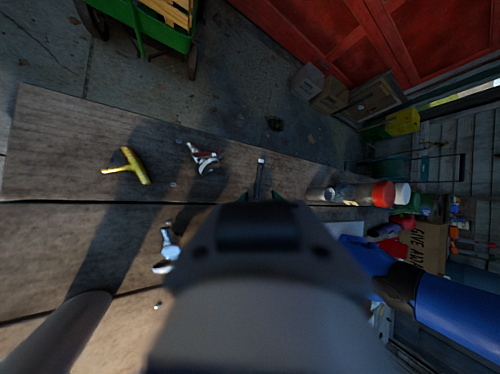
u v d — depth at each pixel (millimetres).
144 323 161
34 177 119
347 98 1467
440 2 942
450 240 1515
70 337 96
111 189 144
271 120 1245
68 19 630
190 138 181
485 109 1543
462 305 184
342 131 1875
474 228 1498
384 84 1379
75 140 130
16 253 115
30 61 580
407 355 1833
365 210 463
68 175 128
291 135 1379
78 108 131
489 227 1462
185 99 883
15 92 563
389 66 1398
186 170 180
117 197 146
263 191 244
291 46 1268
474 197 1501
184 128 177
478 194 1533
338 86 1432
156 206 164
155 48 720
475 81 1418
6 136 555
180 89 865
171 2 494
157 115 810
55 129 124
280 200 60
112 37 705
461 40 1149
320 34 1168
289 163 275
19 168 115
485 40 1139
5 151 555
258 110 1170
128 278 152
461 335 178
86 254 136
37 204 120
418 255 588
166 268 132
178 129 174
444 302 194
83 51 655
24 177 116
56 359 84
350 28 1115
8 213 113
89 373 139
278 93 1279
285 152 1343
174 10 509
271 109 1241
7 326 114
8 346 114
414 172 1963
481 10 968
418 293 214
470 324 173
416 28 1089
